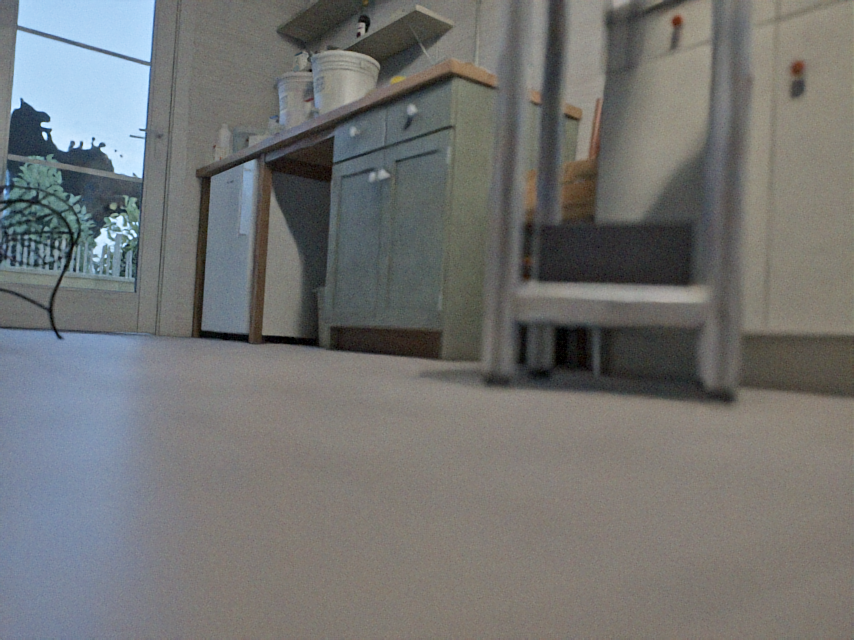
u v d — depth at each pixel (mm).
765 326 1303
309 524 236
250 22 3892
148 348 1758
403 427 503
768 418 740
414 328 2168
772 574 209
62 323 3316
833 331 1205
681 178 1456
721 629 165
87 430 409
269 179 3114
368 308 2345
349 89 2700
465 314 2102
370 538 224
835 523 279
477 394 850
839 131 1216
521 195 1006
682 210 1449
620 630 162
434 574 193
